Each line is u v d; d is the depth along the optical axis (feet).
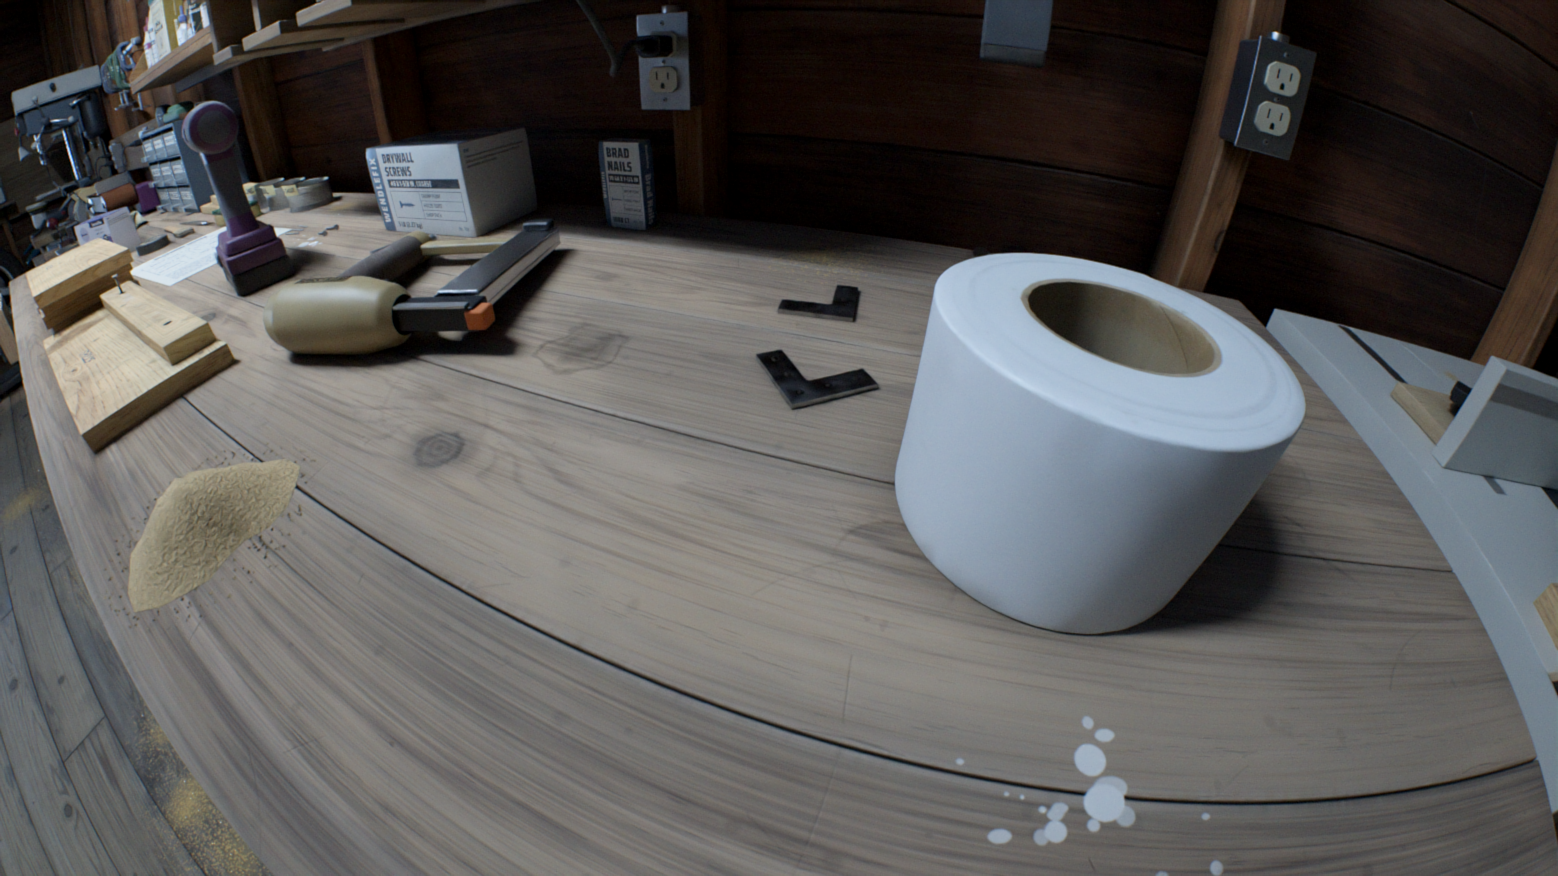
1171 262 1.659
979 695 0.517
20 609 2.106
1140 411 0.436
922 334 1.257
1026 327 0.575
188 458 0.769
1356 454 0.806
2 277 4.940
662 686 0.536
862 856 0.376
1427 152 1.145
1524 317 1.014
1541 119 0.757
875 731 0.489
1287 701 0.428
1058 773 0.426
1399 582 0.521
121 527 0.588
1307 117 1.341
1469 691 0.315
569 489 0.801
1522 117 0.820
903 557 0.697
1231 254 1.701
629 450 0.887
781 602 0.638
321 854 0.307
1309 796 0.319
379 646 0.533
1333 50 1.181
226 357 1.066
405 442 0.875
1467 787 0.209
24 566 2.487
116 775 1.536
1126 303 0.691
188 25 2.218
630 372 1.098
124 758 1.669
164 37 2.314
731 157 2.252
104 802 1.326
